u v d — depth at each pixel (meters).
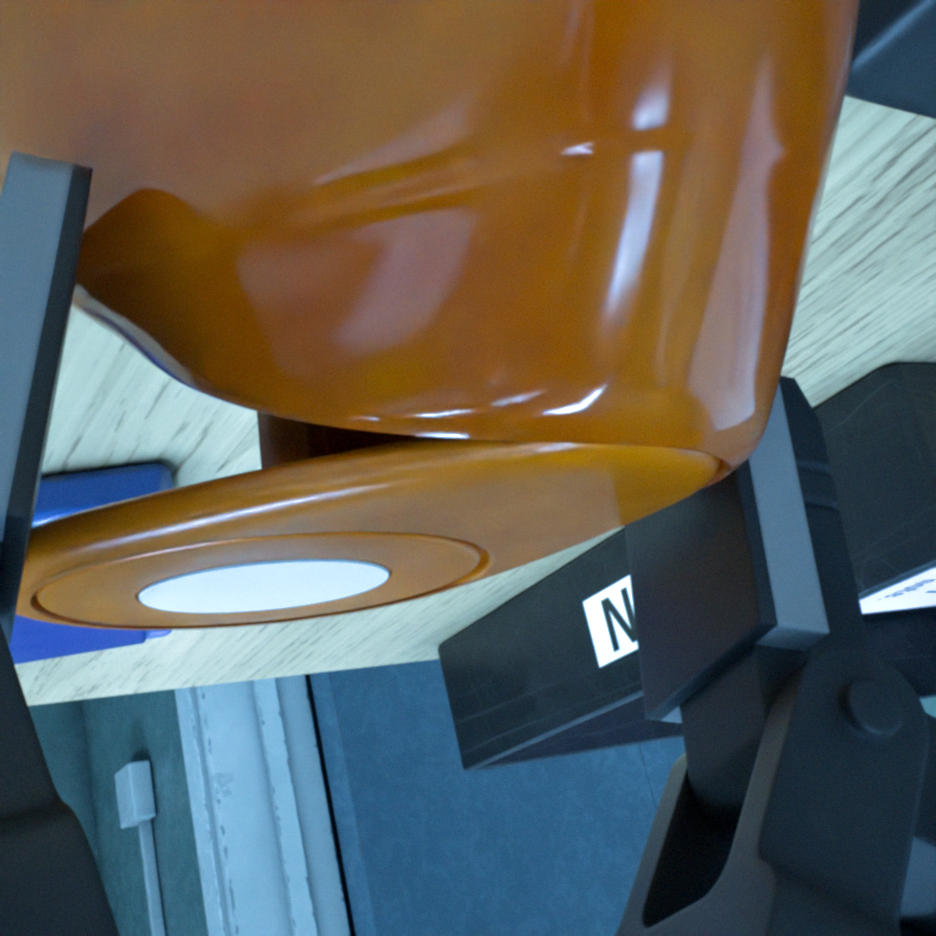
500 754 0.475
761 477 0.119
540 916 1.971
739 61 0.098
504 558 0.133
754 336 0.103
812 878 0.097
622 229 0.096
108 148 0.120
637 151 0.097
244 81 0.110
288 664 0.489
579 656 0.431
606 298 0.096
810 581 0.114
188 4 0.115
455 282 0.099
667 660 0.125
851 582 0.121
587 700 0.428
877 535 0.322
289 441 0.122
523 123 0.097
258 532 0.109
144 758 2.073
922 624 0.645
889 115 0.210
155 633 0.363
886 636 0.630
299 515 0.106
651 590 0.131
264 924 1.738
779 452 0.122
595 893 2.072
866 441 0.324
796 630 0.112
